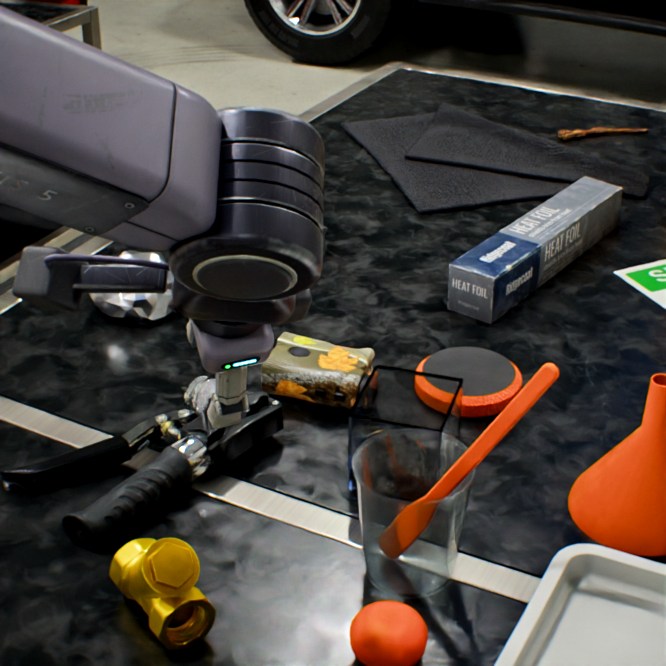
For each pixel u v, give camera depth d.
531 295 1.199
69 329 1.141
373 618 0.724
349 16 4.609
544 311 1.167
